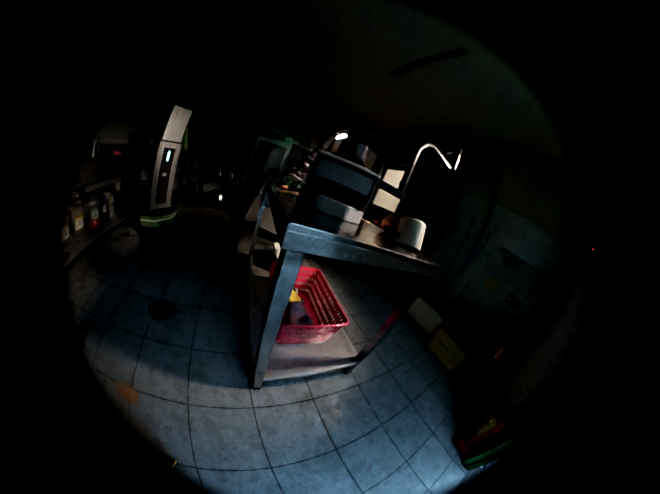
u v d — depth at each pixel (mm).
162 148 723
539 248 682
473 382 727
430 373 908
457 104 999
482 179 1373
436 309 1783
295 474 189
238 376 543
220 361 562
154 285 654
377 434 435
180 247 1114
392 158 2976
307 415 489
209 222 1814
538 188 624
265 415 423
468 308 1287
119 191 794
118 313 321
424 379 843
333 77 1556
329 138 689
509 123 589
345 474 214
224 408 366
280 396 541
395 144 2914
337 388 679
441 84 846
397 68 946
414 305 1672
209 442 188
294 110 2236
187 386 353
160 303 597
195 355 508
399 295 1977
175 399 263
